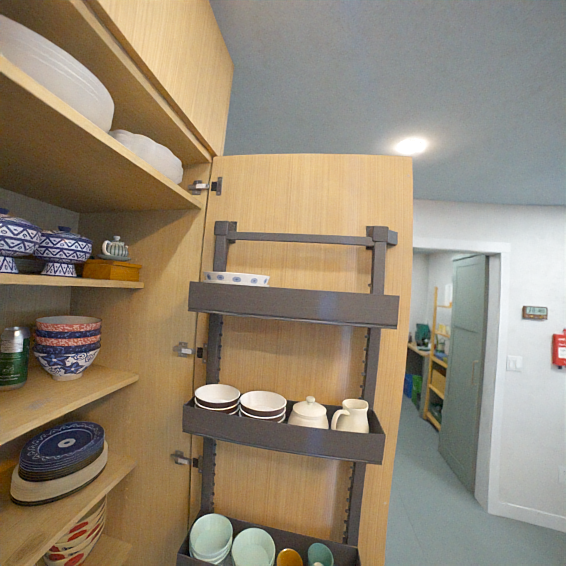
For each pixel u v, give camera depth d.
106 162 0.472
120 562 0.717
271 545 0.591
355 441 0.491
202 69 0.627
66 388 0.619
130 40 0.387
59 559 0.644
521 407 1.771
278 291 0.537
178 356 0.765
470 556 1.457
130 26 0.385
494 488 1.761
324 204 0.710
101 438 0.697
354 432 0.493
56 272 0.578
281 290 0.536
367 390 0.610
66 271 0.596
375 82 0.901
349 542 0.592
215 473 0.675
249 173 0.754
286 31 0.731
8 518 0.551
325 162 0.715
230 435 0.538
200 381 0.745
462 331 2.315
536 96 0.879
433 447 2.567
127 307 0.816
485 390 1.902
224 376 0.733
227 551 0.574
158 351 0.784
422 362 4.334
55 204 0.773
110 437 0.806
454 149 1.263
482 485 1.824
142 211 0.825
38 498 0.569
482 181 1.565
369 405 0.607
